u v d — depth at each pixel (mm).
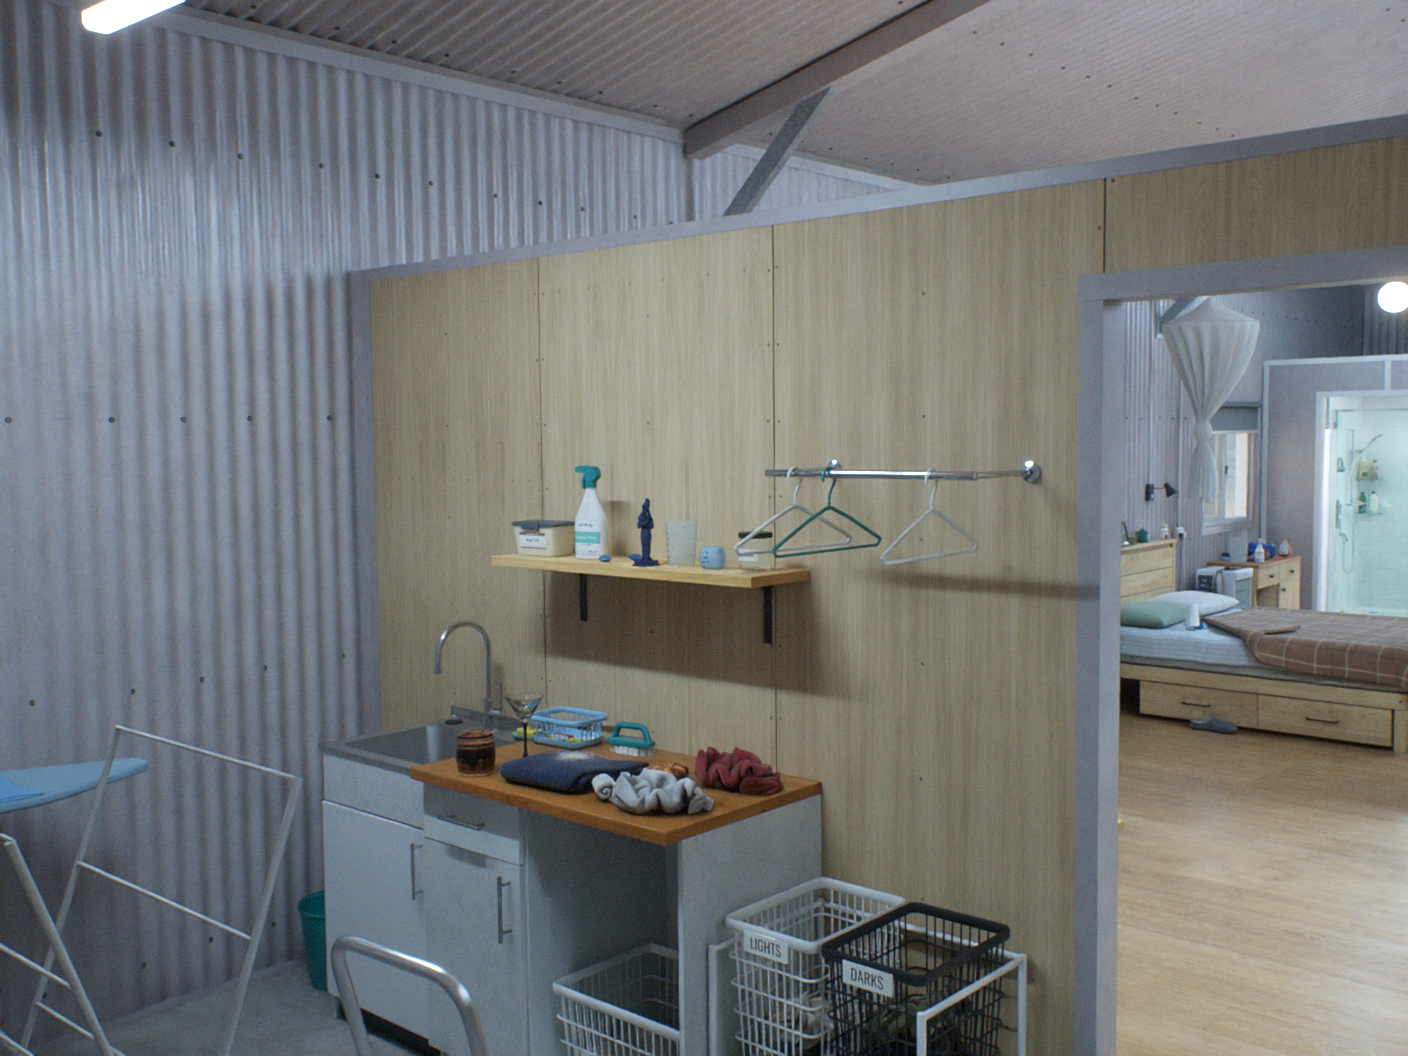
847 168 6936
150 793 4339
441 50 4896
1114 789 3151
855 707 3524
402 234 4978
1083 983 3142
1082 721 3103
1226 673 8279
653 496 3957
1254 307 11131
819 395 3540
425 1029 3972
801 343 3569
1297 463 11159
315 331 4727
